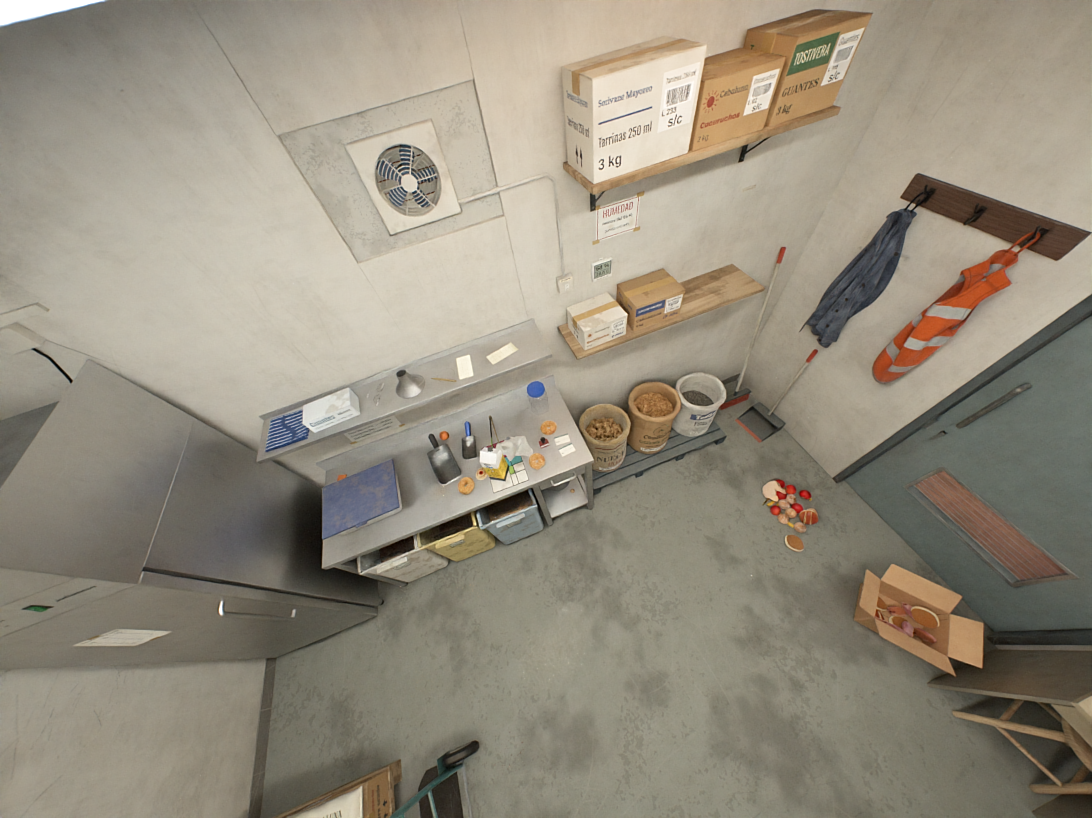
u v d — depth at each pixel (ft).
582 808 5.746
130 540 3.628
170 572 3.907
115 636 4.217
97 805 4.509
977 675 5.555
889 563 7.077
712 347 8.436
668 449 8.887
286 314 4.401
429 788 5.268
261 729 6.830
